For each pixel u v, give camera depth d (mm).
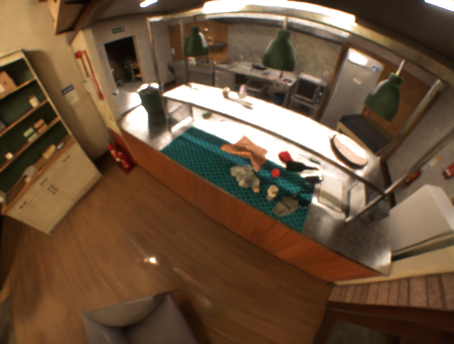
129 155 2155
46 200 1188
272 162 1152
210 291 1258
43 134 1123
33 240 1170
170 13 2820
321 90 2214
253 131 1400
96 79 1089
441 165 846
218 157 1170
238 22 2359
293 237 946
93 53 857
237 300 1201
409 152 1627
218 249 1549
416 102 1272
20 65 525
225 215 1392
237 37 2756
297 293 1205
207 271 1392
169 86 4591
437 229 433
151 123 1487
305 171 1106
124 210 1775
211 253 1519
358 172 593
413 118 380
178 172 1333
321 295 1152
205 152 1202
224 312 1118
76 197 1679
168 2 1913
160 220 1731
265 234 1179
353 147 709
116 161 2320
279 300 1177
